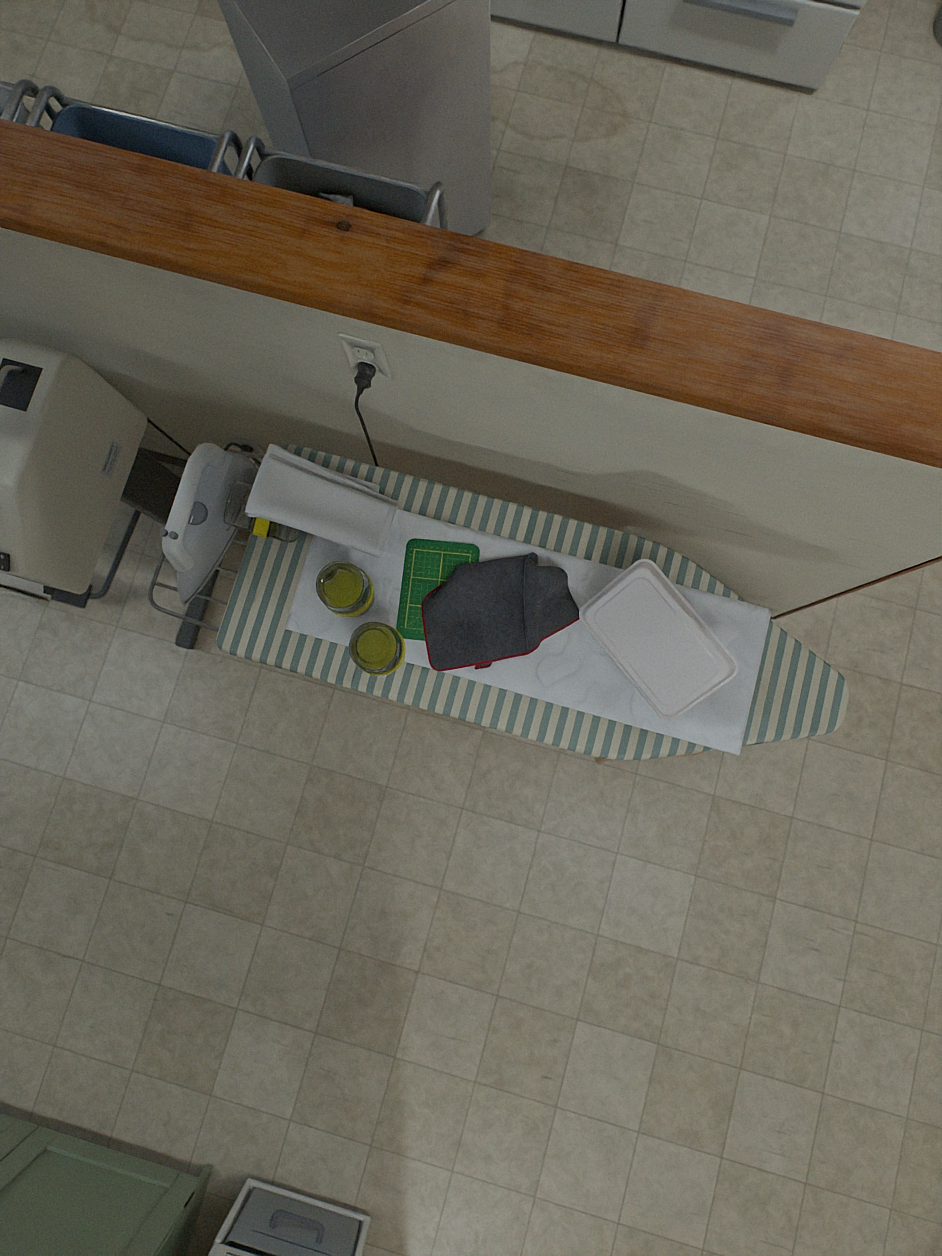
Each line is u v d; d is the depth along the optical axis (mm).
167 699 2134
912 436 933
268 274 975
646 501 1417
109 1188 1748
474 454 1424
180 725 2122
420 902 2041
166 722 2124
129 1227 1652
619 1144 1943
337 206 990
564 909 2036
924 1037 1977
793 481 1147
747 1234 1907
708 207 2363
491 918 2033
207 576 1300
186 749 2111
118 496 1487
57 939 2034
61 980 2017
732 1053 1975
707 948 2017
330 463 1321
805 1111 1951
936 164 2380
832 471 1077
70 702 2135
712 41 2326
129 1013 2002
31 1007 2007
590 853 2058
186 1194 1785
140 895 2050
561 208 2367
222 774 2100
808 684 1253
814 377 947
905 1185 1922
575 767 2095
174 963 2022
